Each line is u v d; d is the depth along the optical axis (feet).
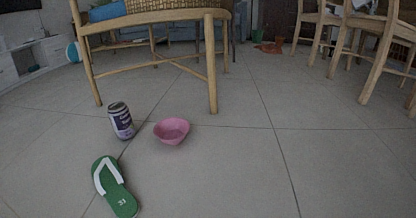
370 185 0.800
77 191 0.945
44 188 0.902
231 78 2.916
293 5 6.840
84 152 1.324
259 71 3.275
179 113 1.920
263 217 0.813
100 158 1.225
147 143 1.464
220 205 0.918
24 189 0.837
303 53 5.429
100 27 1.486
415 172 0.700
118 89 2.693
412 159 0.827
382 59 1.464
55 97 2.587
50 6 5.226
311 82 2.717
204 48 5.922
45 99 2.539
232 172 1.149
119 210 0.833
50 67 5.192
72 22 5.892
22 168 1.024
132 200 0.907
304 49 6.378
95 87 2.016
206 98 2.239
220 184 1.062
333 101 2.031
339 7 7.095
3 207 0.624
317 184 0.947
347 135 1.353
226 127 1.647
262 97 2.211
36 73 4.532
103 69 4.135
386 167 0.880
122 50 7.207
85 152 1.325
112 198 0.905
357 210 0.679
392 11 1.109
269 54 4.916
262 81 2.759
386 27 1.284
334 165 1.062
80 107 2.152
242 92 2.374
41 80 4.029
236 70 3.345
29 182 0.912
